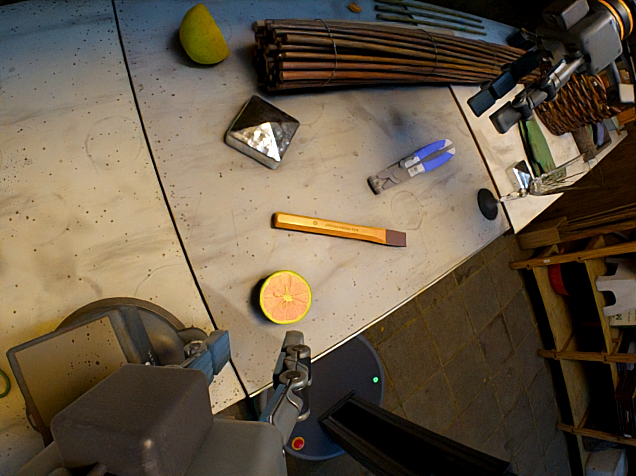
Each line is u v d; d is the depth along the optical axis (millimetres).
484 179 584
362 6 540
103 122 298
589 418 1995
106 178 290
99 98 300
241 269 335
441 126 556
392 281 424
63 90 281
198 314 307
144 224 301
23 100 258
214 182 341
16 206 242
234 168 356
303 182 394
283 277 324
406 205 467
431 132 537
